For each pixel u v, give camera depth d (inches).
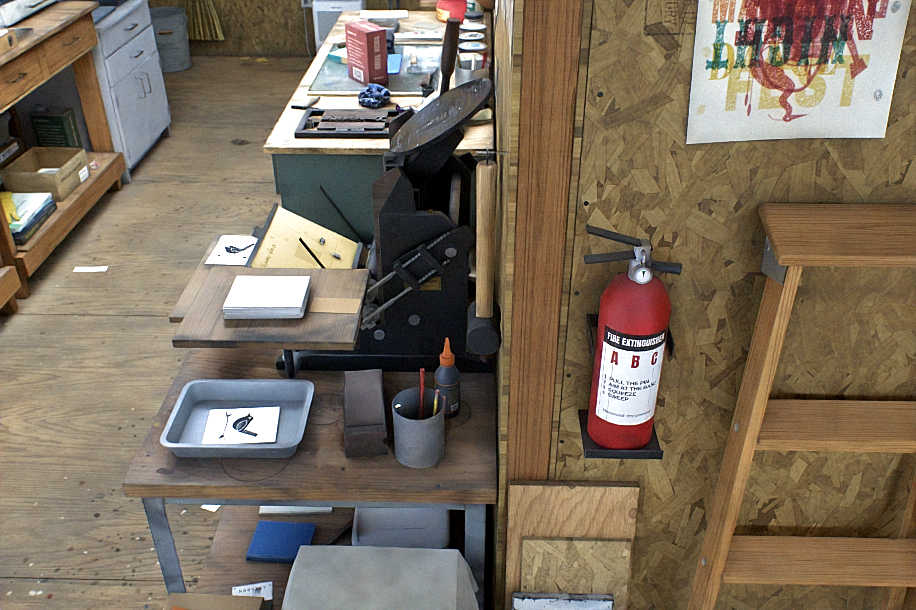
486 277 54.27
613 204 49.23
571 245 50.80
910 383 55.53
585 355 54.99
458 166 77.45
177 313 71.13
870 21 43.32
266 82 219.22
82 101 153.69
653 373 50.61
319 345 58.33
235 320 60.45
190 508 93.23
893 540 58.72
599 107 46.18
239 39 236.91
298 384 69.69
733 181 48.28
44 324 124.00
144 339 120.76
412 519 76.15
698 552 64.47
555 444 59.16
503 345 55.32
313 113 96.05
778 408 53.17
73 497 94.63
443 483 62.31
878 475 59.87
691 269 51.40
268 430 66.68
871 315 52.82
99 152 158.89
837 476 60.01
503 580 66.69
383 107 98.66
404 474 63.10
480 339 55.20
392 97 101.65
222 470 63.45
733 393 56.33
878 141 46.81
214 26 233.27
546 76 45.35
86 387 111.41
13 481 96.74
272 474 63.09
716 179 48.25
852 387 55.82
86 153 158.44
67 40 138.34
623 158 47.71
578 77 45.39
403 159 70.67
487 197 51.21
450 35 73.82
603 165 47.96
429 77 105.14
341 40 122.84
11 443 102.18
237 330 59.38
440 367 66.65
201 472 63.27
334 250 78.45
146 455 64.81
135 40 165.95
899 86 45.16
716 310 52.91
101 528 90.78
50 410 107.42
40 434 103.56
